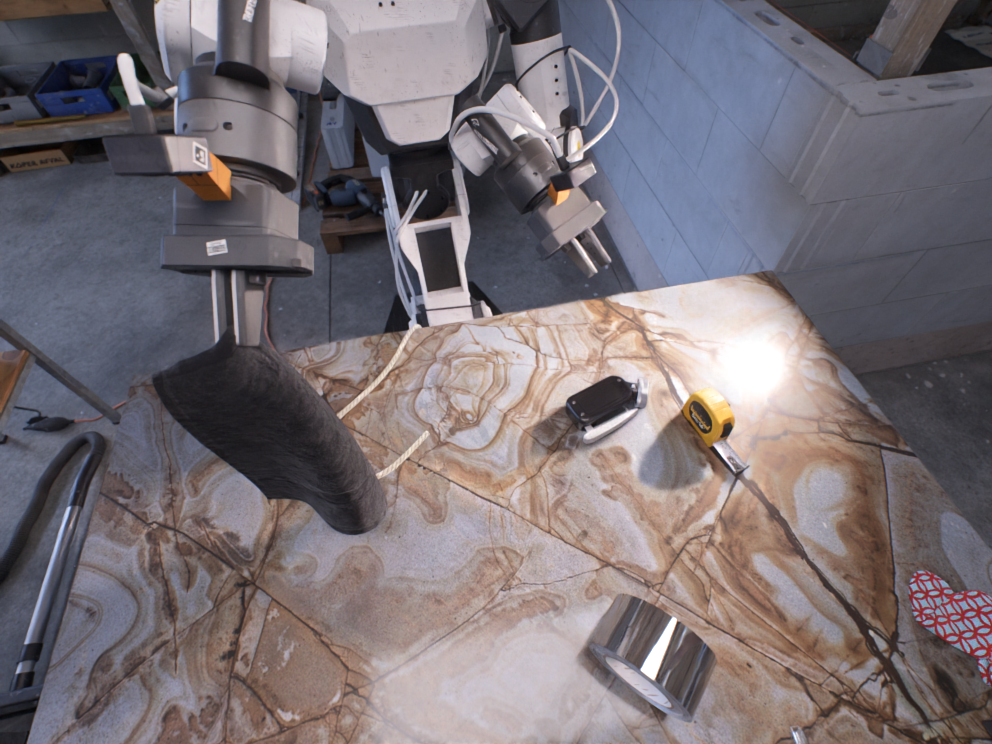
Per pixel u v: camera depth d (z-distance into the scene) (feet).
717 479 2.394
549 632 2.020
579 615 2.055
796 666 1.932
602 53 6.520
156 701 1.908
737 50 3.936
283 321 6.513
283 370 1.475
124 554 2.241
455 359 2.860
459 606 2.084
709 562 2.168
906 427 5.400
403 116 2.852
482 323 3.020
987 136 3.281
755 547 2.202
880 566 2.144
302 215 7.846
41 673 4.191
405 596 2.112
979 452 5.208
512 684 1.917
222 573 2.183
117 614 2.094
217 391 1.338
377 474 2.418
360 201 7.179
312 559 2.211
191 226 1.269
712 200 4.619
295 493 1.960
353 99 2.783
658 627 1.674
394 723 1.851
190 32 1.242
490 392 2.720
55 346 6.339
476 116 2.190
